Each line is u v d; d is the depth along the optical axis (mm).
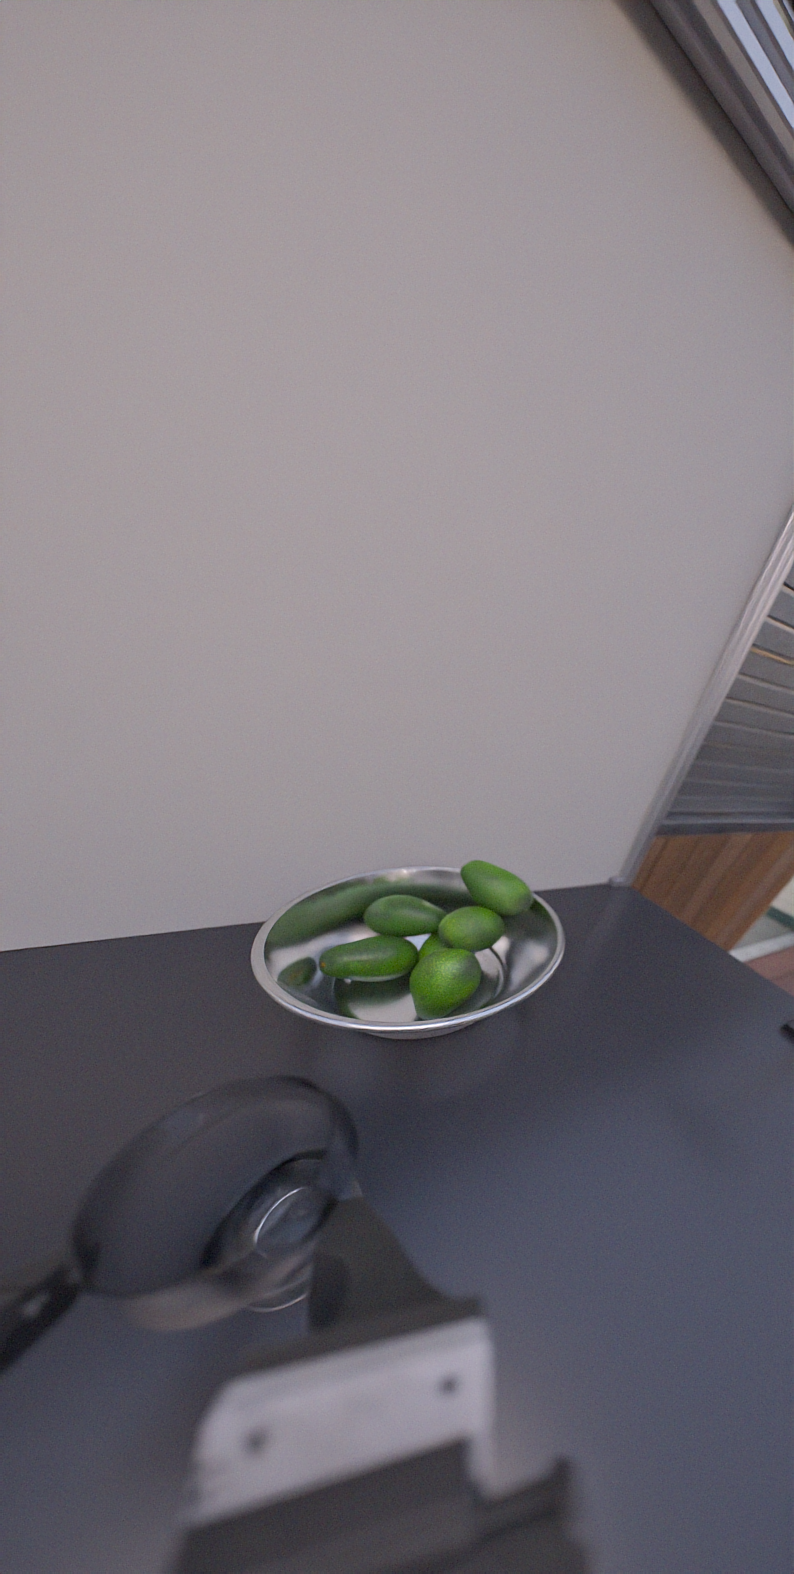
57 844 284
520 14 162
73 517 196
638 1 171
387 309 195
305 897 322
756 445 306
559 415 247
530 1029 321
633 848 598
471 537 269
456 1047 294
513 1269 182
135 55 139
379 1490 53
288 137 159
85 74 138
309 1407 57
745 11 176
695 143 202
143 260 163
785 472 329
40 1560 110
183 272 168
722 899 1025
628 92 184
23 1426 129
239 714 279
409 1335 66
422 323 202
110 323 168
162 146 150
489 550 278
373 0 149
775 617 536
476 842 458
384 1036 279
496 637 318
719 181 213
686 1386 157
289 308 184
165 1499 121
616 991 383
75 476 189
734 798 833
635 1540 126
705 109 196
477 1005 337
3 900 293
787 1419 153
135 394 182
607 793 498
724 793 798
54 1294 93
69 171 146
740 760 747
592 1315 172
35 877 292
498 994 352
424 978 280
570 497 278
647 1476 137
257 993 314
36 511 191
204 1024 281
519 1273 181
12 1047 245
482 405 230
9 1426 128
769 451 313
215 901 367
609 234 209
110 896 324
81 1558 112
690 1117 268
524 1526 52
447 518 257
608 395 251
